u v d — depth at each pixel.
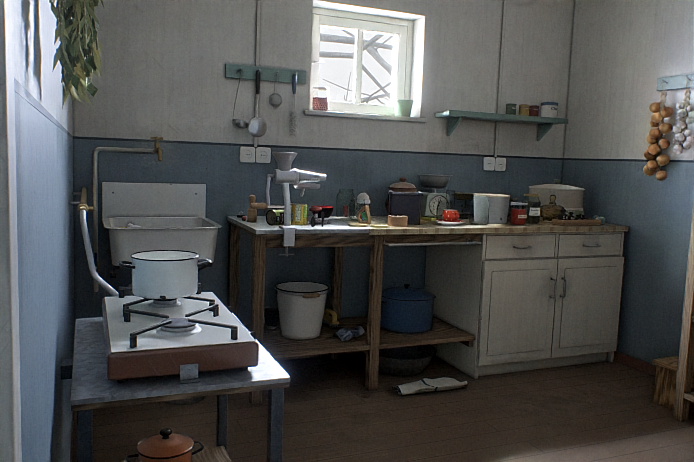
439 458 2.423
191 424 2.646
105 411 2.746
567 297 3.492
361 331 3.191
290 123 3.416
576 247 3.505
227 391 1.379
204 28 3.185
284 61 3.364
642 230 3.574
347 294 3.665
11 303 0.436
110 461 2.305
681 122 3.244
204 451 1.991
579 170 4.028
